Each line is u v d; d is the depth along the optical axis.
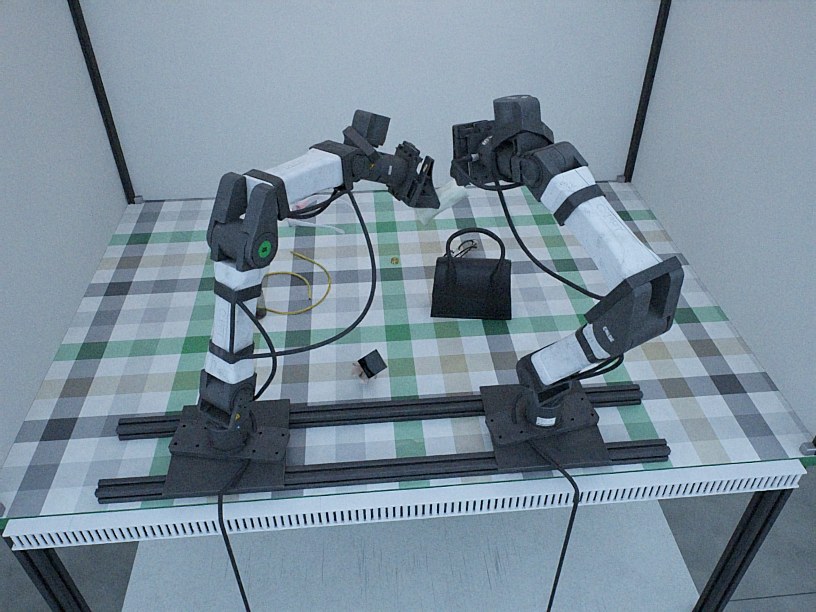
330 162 1.103
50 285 1.394
